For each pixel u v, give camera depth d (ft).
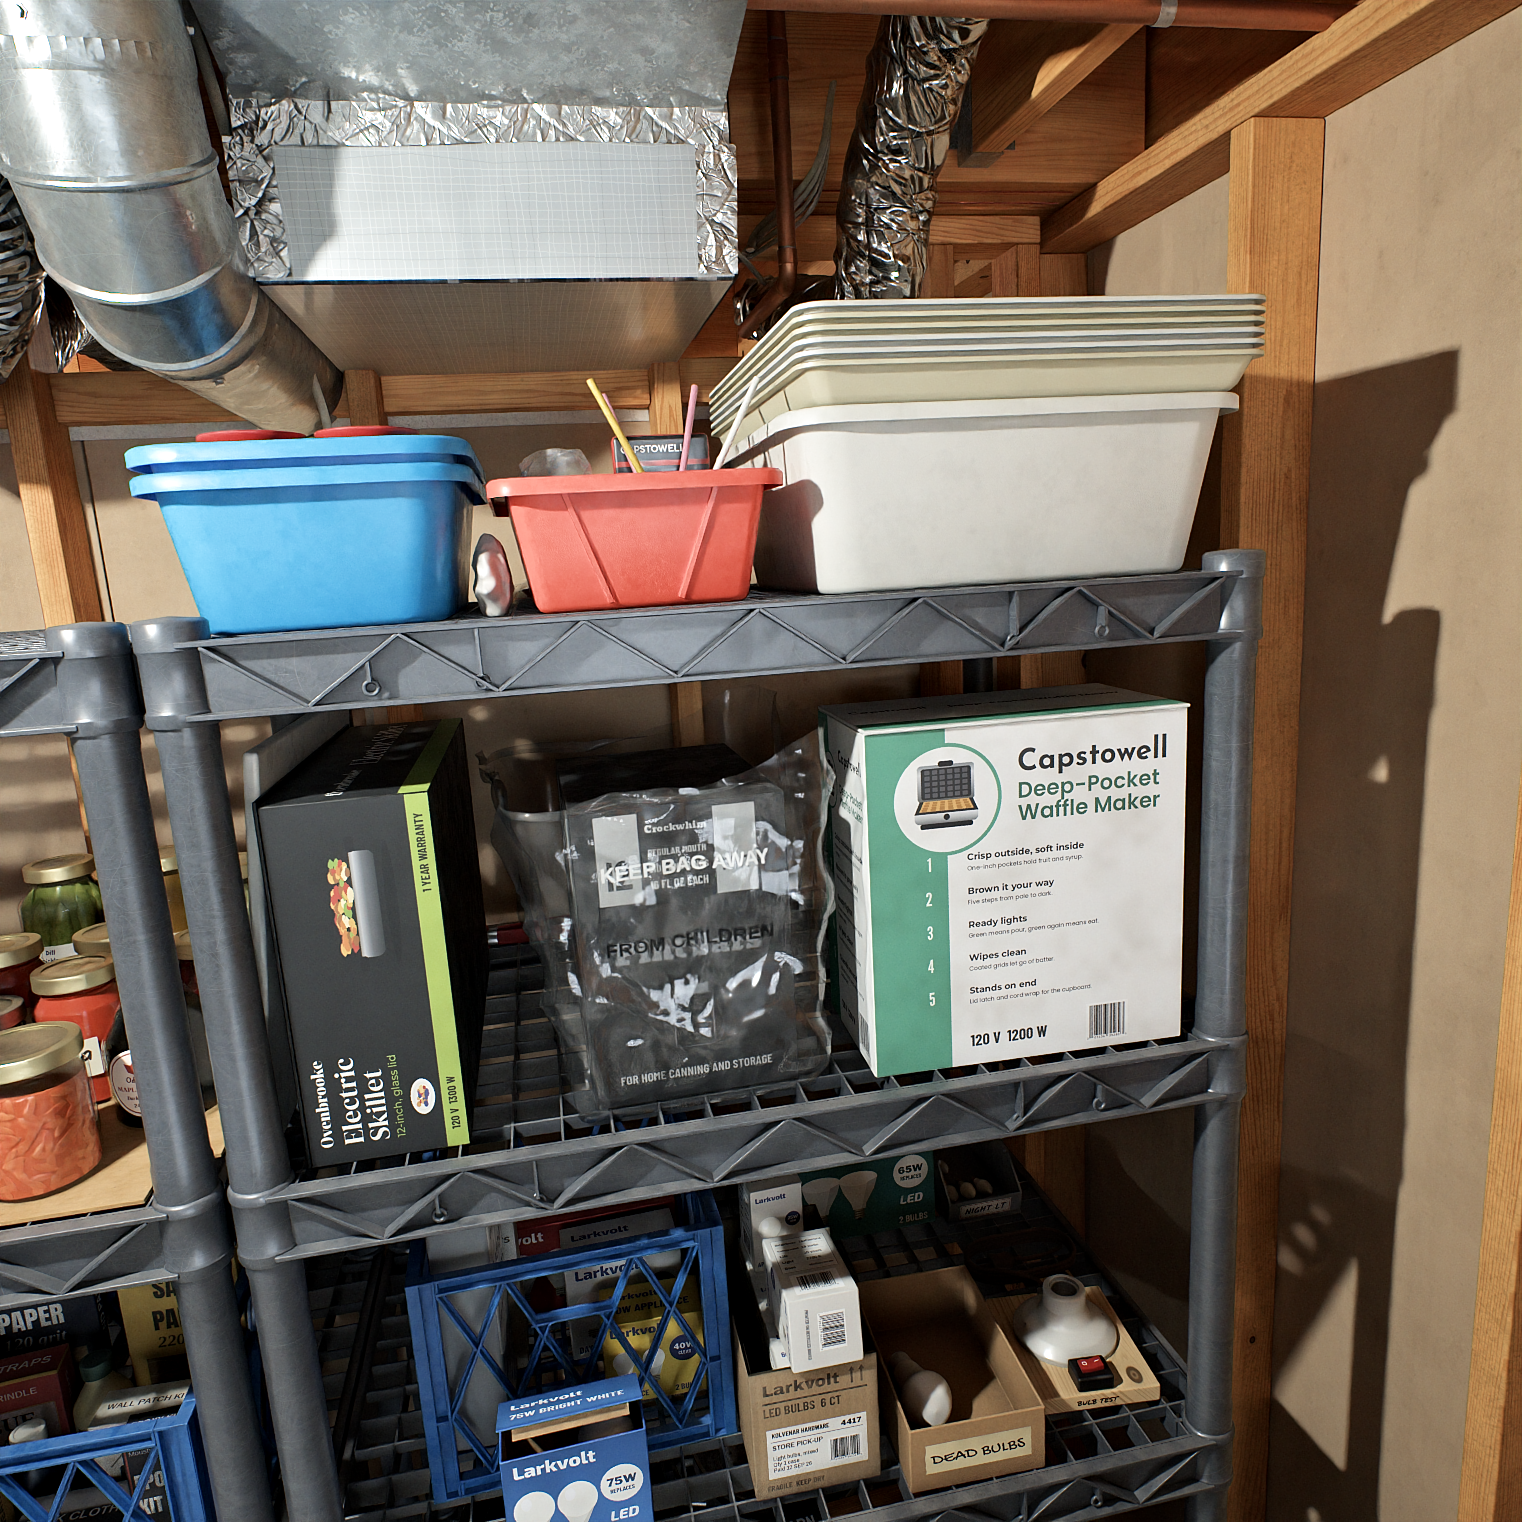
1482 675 3.292
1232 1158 3.341
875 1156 3.063
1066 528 2.983
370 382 4.572
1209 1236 3.403
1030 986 3.187
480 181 3.238
